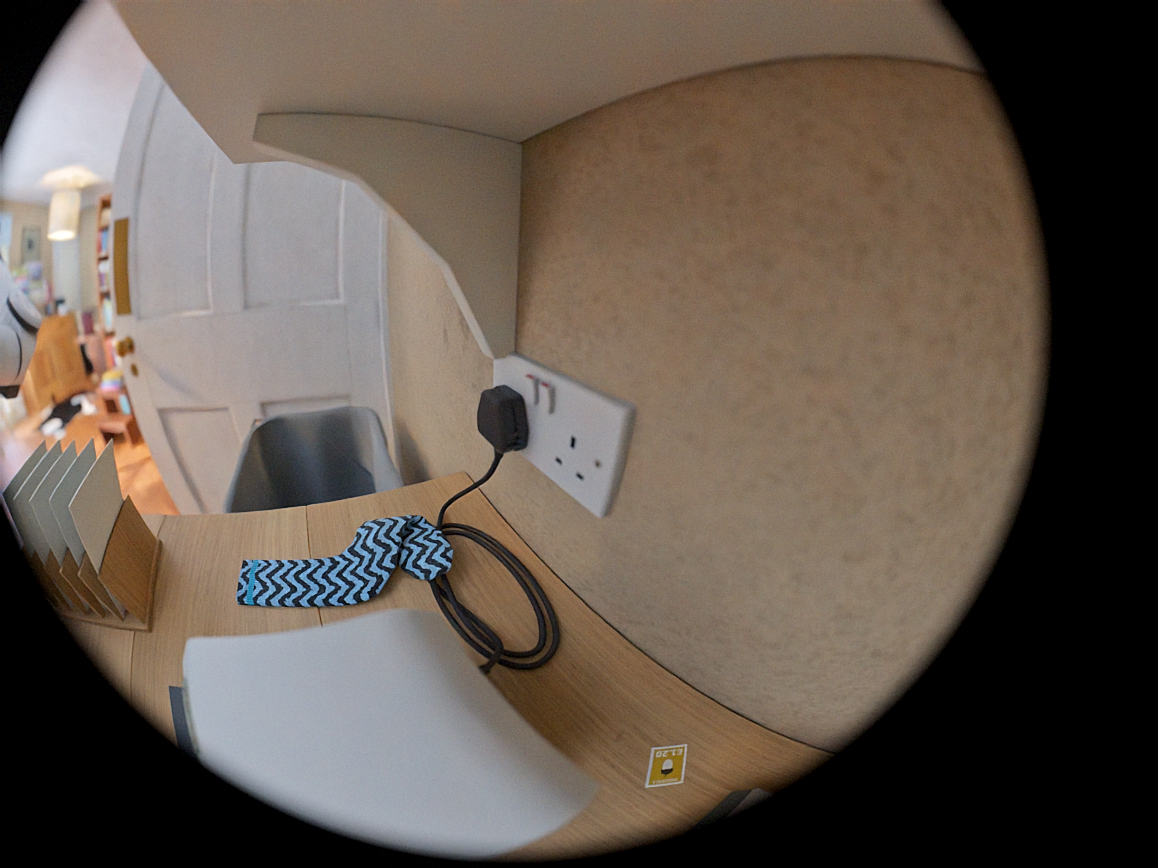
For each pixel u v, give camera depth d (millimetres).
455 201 203
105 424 732
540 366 221
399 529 244
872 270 55
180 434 529
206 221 514
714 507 114
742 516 100
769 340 96
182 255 489
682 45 77
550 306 214
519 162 223
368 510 289
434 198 194
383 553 216
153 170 364
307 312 718
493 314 238
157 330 463
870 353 58
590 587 189
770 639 62
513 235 234
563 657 137
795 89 62
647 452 151
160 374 478
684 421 132
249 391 652
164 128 343
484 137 203
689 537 123
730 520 105
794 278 84
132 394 411
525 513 266
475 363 327
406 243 552
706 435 121
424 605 182
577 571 203
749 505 98
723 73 86
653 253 141
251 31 50
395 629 84
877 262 53
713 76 91
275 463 599
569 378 199
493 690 68
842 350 68
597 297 177
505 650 142
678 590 122
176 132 375
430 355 465
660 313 142
